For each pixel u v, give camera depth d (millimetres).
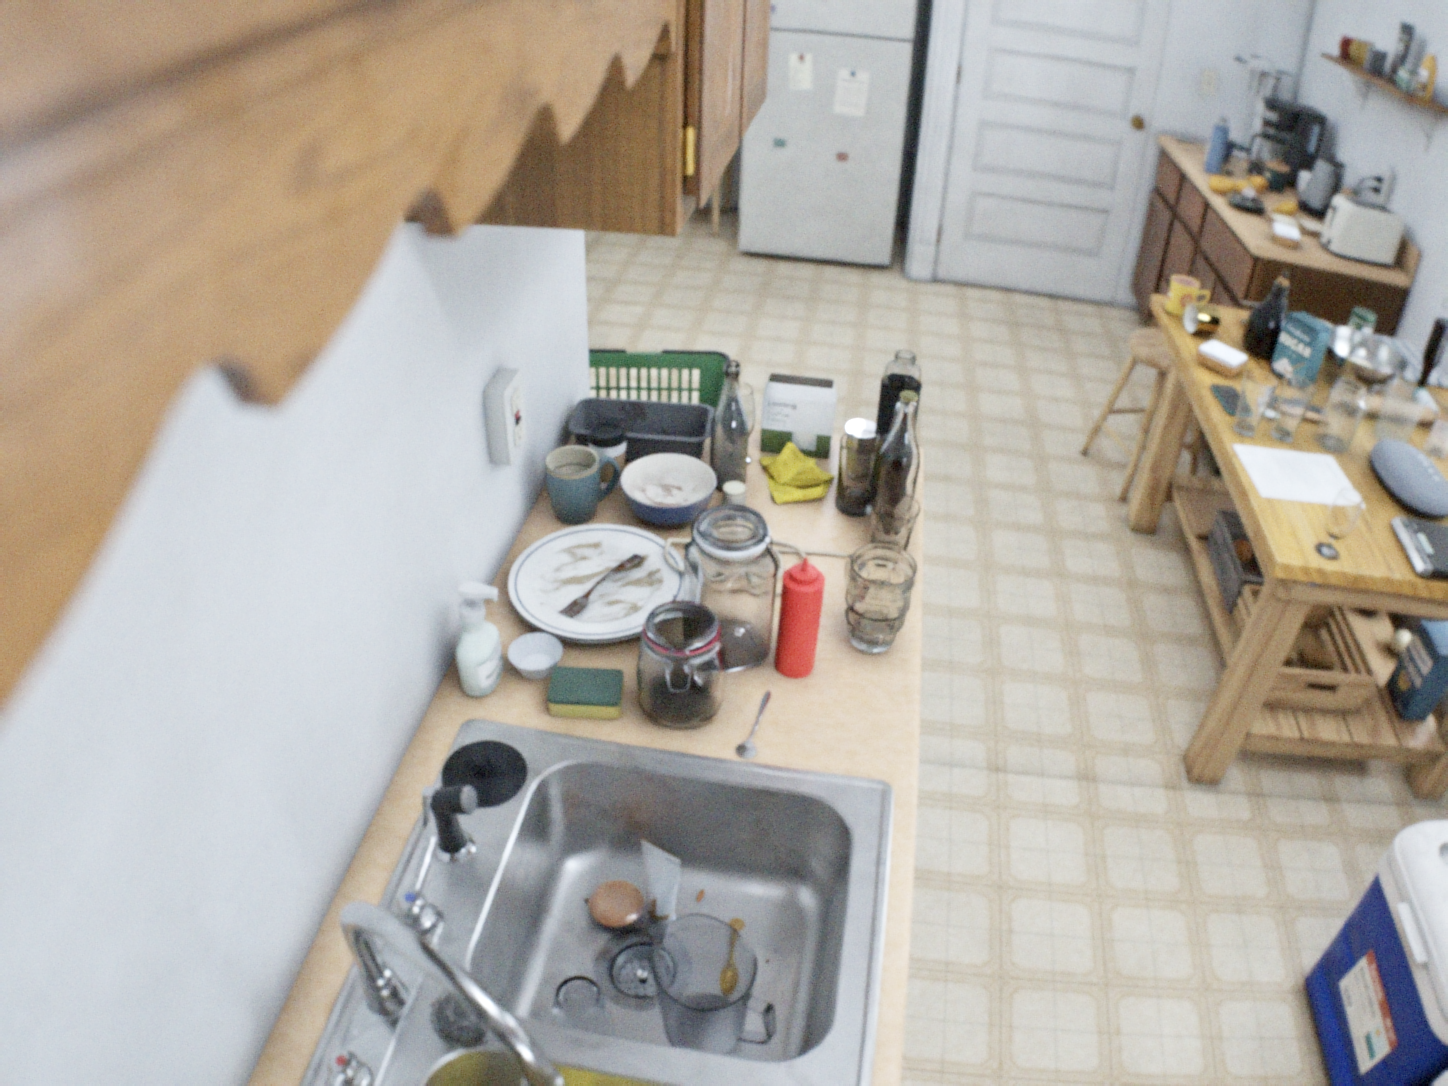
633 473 1673
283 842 944
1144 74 4041
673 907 1228
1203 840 2211
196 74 252
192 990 780
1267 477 2078
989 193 4536
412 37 386
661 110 934
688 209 1056
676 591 1473
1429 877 1479
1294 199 3515
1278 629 2032
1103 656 2735
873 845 1151
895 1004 985
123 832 683
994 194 4544
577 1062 924
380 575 1124
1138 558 3101
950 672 2681
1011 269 4741
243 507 824
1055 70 4127
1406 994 1450
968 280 4819
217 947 823
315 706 995
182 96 248
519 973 1172
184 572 746
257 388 327
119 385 250
